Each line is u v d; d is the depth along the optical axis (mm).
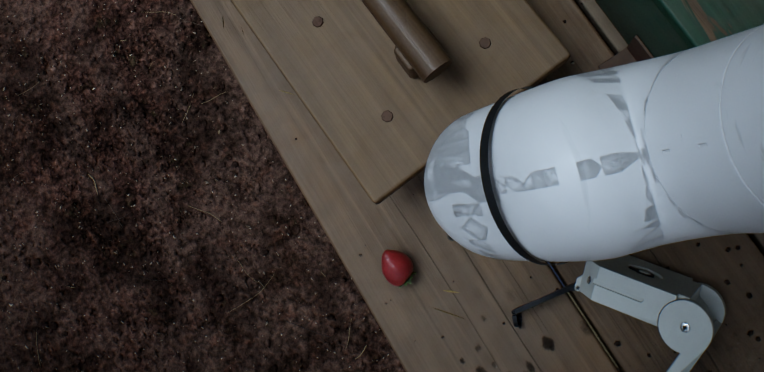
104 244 1524
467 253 699
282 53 690
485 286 691
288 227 1491
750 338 658
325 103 675
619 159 376
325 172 731
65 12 1652
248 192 1517
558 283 685
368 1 637
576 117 386
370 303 698
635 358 663
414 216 712
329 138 668
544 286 685
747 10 575
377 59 680
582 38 735
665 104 365
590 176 374
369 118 668
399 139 661
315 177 731
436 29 680
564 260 409
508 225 413
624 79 402
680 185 361
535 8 747
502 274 692
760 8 574
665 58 397
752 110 313
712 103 335
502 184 407
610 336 670
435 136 658
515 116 409
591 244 386
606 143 378
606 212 376
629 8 673
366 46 684
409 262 686
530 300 684
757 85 313
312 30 693
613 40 731
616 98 392
